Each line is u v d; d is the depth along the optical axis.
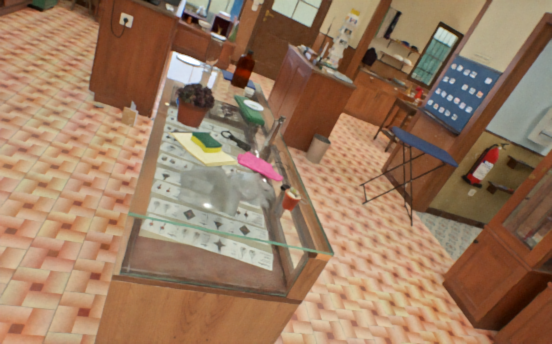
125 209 2.055
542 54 3.291
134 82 2.972
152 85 3.016
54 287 1.476
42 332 1.309
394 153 4.548
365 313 2.180
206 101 1.252
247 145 1.329
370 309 2.232
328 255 0.987
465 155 3.729
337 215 3.127
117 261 0.846
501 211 2.525
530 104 3.580
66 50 3.666
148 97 3.063
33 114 2.458
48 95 2.759
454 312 2.606
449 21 6.670
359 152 5.050
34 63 3.114
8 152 2.036
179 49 5.348
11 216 1.682
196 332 1.052
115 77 2.920
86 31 4.455
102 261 1.690
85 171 2.186
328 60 6.204
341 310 2.111
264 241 0.909
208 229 0.850
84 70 3.439
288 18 6.061
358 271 2.533
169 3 3.101
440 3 6.451
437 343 2.225
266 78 6.531
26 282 1.442
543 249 2.207
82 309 1.448
